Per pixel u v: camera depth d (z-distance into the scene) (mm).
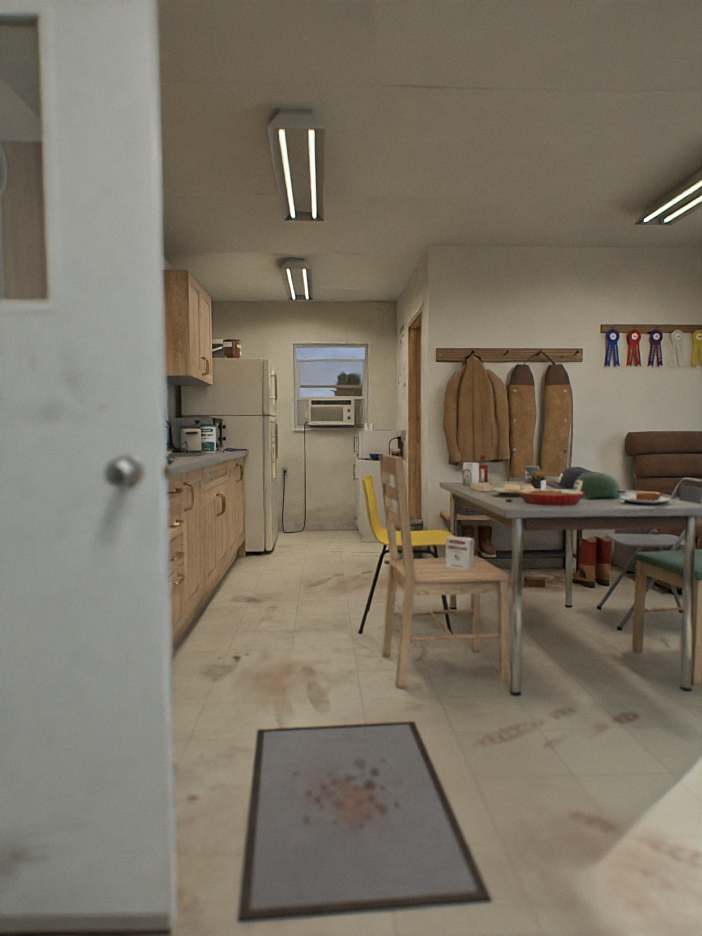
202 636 3352
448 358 4862
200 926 1379
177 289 4457
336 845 1635
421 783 1923
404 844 1638
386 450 6420
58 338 1275
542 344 4912
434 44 2332
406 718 2378
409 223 4324
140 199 1261
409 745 2157
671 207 3934
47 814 1334
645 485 4766
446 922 1387
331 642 3246
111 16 1239
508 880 1516
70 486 1293
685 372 4982
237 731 2281
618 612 3762
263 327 6860
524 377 4840
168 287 4453
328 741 2187
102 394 1283
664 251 4916
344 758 2072
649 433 4816
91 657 1315
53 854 1339
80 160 1254
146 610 1311
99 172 1256
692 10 2150
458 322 4869
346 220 4257
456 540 2821
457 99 2718
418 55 2399
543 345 4913
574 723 2331
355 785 1913
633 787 1910
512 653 2579
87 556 1302
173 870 1373
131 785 1333
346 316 6897
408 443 5979
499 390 4790
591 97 2706
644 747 2152
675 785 1920
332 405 6833
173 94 2667
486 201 3919
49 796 1331
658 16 2181
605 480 2873
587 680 2734
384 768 2009
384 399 6972
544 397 4872
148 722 1325
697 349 4939
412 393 5938
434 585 2658
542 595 4161
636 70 2506
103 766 1329
